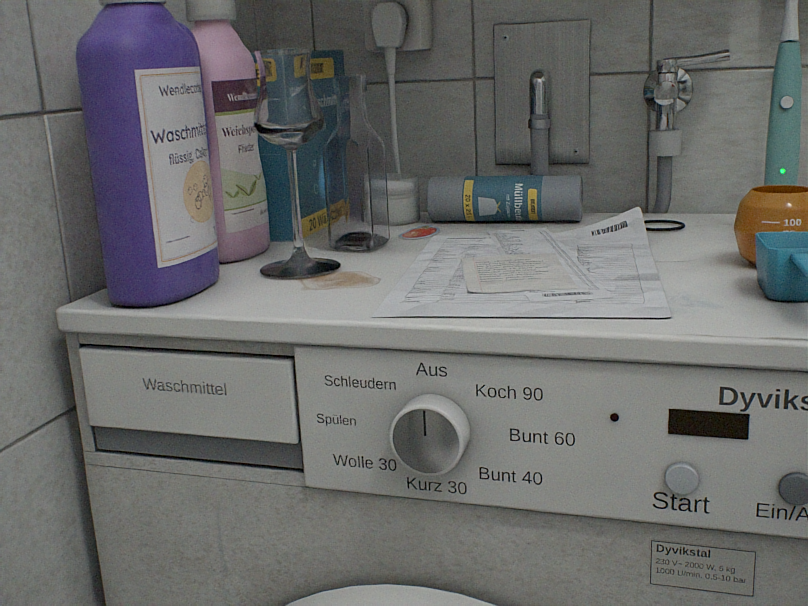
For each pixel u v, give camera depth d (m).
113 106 0.682
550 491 0.654
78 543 0.815
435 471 0.652
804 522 0.605
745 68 0.997
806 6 0.962
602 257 0.817
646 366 0.609
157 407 0.740
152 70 0.688
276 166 0.944
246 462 0.736
